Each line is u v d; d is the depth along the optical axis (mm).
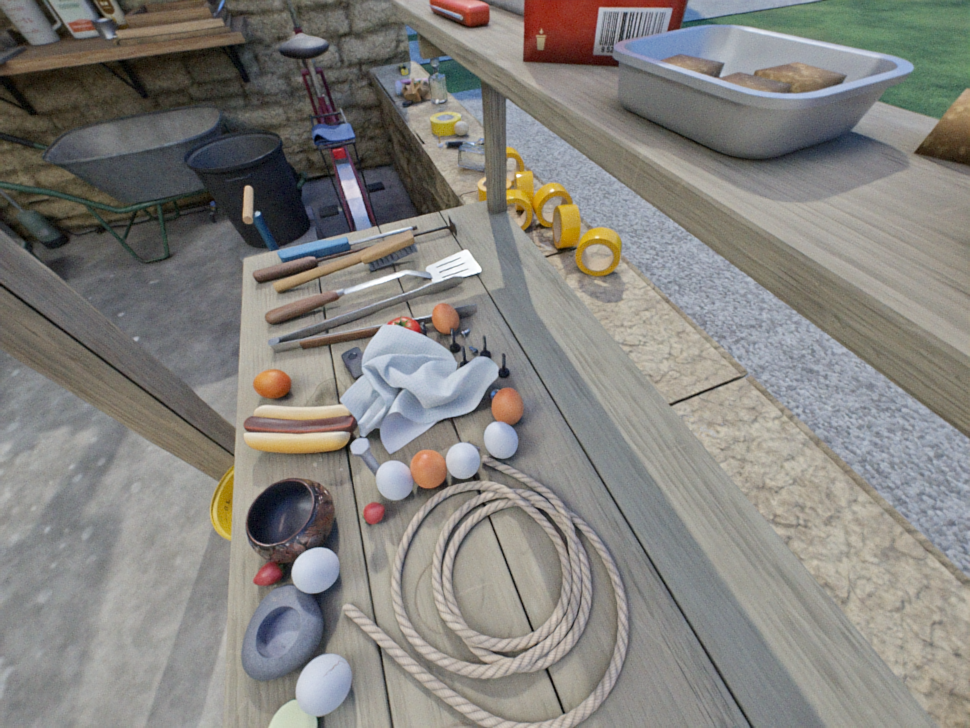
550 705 331
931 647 484
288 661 335
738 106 171
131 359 861
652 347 822
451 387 495
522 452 484
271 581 389
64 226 2404
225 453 1135
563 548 401
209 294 1970
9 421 1516
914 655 480
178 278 2072
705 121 189
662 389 753
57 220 2385
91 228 2464
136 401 887
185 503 1269
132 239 2354
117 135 2101
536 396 537
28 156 2130
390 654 353
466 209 872
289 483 427
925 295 123
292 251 757
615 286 954
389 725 329
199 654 1005
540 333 614
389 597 389
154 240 2335
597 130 227
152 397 914
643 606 374
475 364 509
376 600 388
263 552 375
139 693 960
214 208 1778
